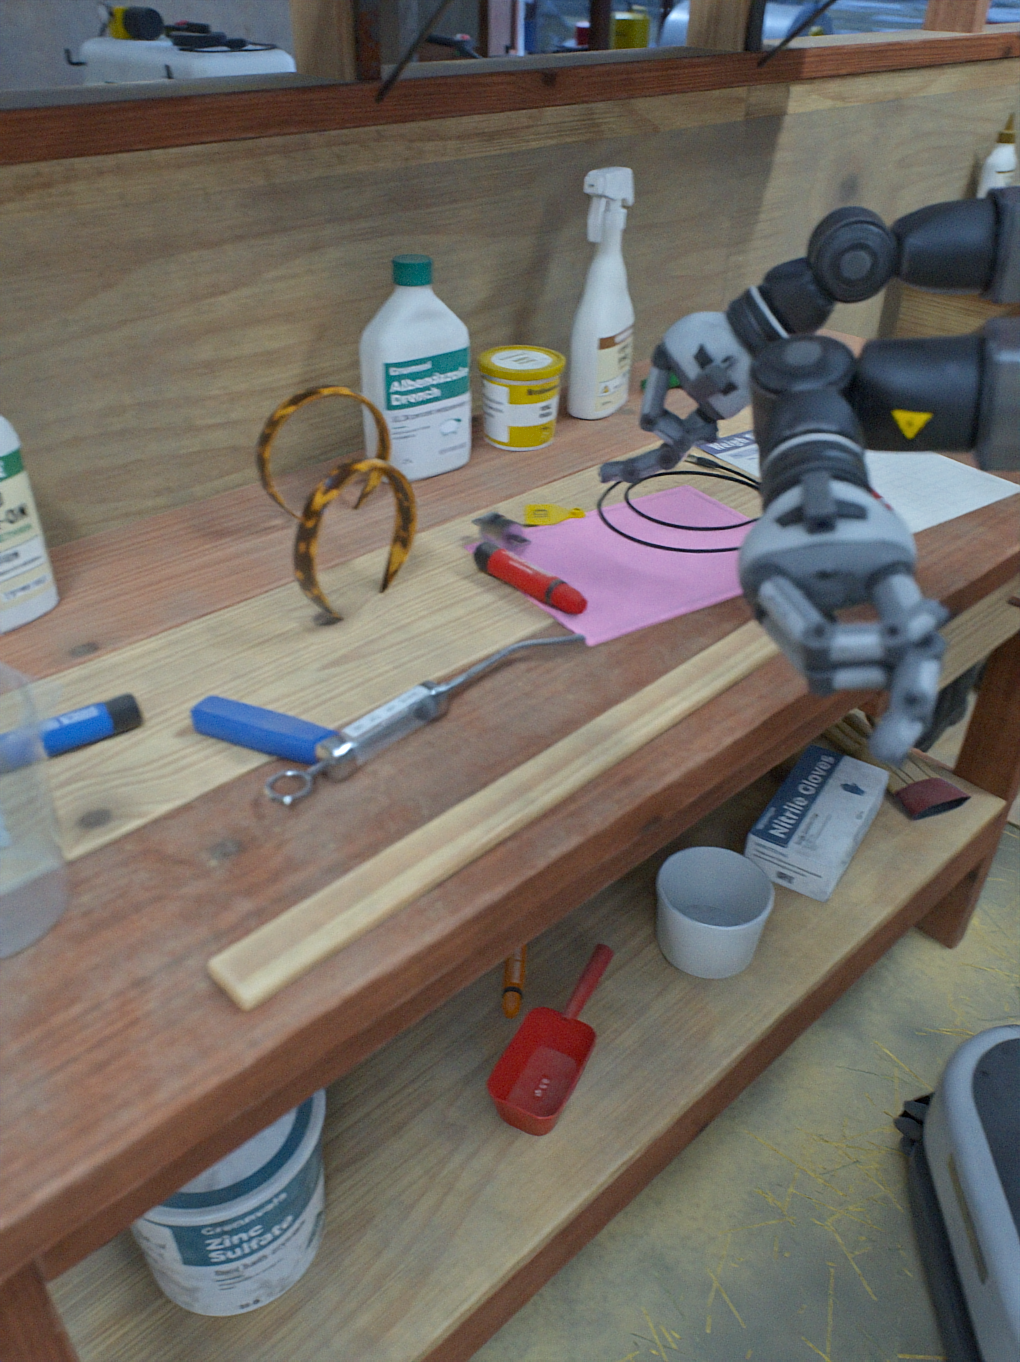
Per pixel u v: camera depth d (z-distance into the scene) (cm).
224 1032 55.9
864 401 62.5
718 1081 122.0
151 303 97.3
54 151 85.7
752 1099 154.8
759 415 64.8
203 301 100.6
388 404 106.8
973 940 180.1
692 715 79.5
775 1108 153.6
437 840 66.3
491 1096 112.1
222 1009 57.1
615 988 130.1
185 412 104.2
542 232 125.6
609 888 143.8
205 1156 62.1
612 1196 113.9
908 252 79.0
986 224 77.8
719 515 106.6
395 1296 100.2
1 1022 56.3
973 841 156.1
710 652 84.4
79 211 89.7
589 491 111.6
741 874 136.1
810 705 84.2
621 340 124.9
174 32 292.5
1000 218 77.4
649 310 144.6
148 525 103.8
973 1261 115.9
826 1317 130.3
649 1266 135.0
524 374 114.1
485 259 121.5
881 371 61.0
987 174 182.7
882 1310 131.1
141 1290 100.4
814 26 821.6
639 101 127.3
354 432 119.3
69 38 479.3
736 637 86.2
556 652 86.3
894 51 156.0
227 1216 87.4
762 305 83.4
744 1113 152.9
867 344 62.4
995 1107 124.7
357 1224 105.8
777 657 86.1
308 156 101.6
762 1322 129.7
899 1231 139.2
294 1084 65.2
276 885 64.7
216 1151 62.7
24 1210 48.1
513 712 79.5
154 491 105.5
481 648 86.6
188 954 60.2
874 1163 146.8
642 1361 126.0
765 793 160.4
